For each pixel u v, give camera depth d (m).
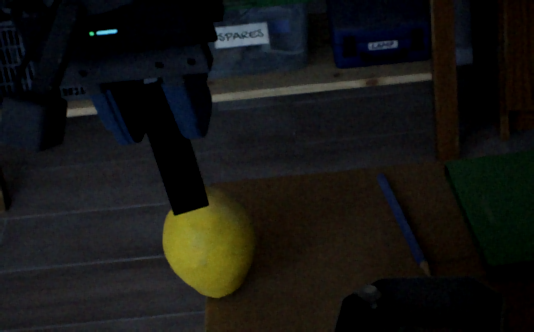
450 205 1.030
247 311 0.937
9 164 2.991
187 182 0.778
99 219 2.745
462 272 0.951
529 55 2.737
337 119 3.018
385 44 2.749
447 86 2.688
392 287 0.854
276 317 0.927
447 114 2.719
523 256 0.936
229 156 2.920
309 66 2.806
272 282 0.964
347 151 2.886
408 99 3.068
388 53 2.760
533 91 2.777
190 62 0.701
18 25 0.697
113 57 0.706
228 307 0.943
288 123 3.026
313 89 2.736
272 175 2.830
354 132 2.958
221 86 2.766
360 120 3.003
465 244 0.982
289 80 2.758
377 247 0.990
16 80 0.629
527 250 0.942
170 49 0.697
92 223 2.735
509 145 2.838
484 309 0.839
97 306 2.477
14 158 3.013
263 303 0.943
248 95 2.739
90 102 2.763
